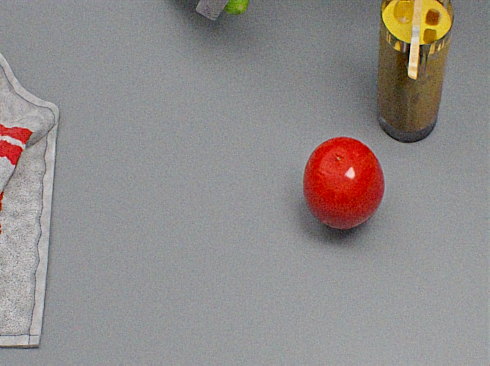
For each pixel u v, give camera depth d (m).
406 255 1.059
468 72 1.149
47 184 1.105
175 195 1.099
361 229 1.074
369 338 1.024
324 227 1.076
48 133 1.132
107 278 1.062
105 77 1.165
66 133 1.136
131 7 1.204
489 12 1.182
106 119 1.142
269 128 1.128
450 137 1.115
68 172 1.116
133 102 1.149
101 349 1.030
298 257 1.063
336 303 1.041
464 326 1.024
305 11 1.192
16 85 1.156
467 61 1.155
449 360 1.010
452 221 1.073
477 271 1.048
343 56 1.164
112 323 1.041
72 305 1.051
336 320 1.033
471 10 1.184
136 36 1.187
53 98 1.156
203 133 1.129
